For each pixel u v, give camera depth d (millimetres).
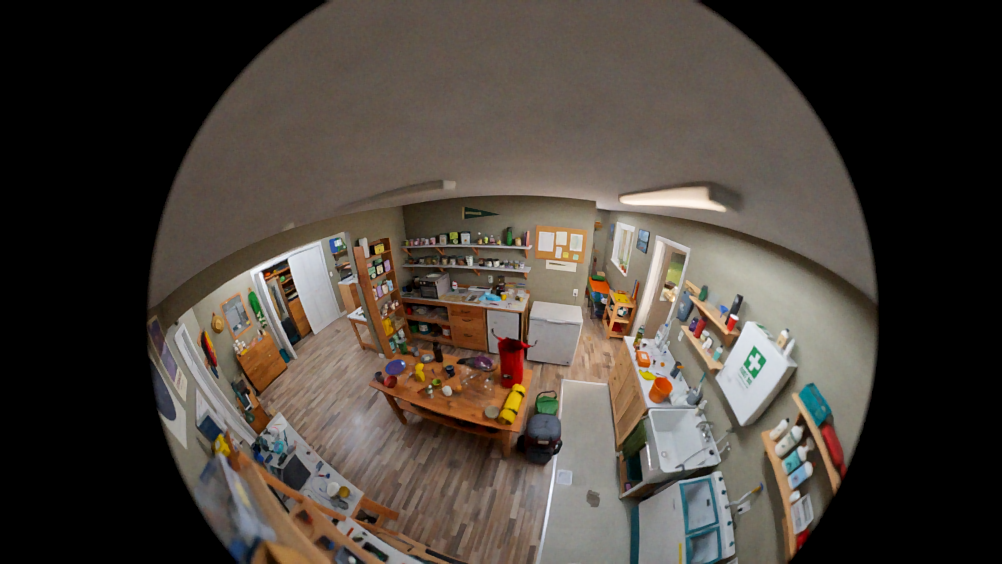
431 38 57
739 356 854
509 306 2919
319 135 153
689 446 1152
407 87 130
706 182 354
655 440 1174
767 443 401
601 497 1460
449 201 2854
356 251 2240
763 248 692
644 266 3117
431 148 414
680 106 113
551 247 2900
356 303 4405
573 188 1399
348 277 4300
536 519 1333
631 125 223
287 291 2985
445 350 3489
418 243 3161
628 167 509
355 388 2544
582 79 130
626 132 258
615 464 1760
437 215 3006
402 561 476
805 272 334
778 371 483
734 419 848
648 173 510
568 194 2025
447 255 3224
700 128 137
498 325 3104
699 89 64
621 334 3740
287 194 338
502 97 194
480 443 2067
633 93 130
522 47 84
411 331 3768
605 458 1843
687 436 1229
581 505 1419
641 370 1830
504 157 582
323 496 724
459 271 3438
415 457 1822
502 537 1177
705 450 968
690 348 1677
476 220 2938
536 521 1316
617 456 1828
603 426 2216
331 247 3702
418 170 656
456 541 1105
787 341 496
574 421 2317
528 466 1836
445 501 1447
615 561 841
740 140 99
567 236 2767
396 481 1532
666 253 2599
